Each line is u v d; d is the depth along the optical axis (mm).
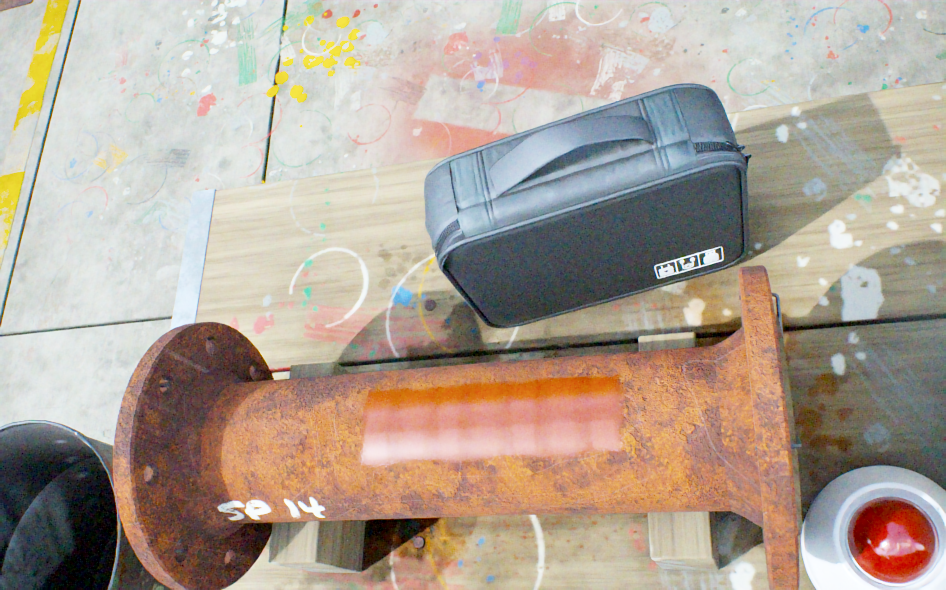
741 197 670
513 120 1836
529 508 609
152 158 2116
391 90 1968
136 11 2340
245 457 647
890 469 641
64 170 2196
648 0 1843
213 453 655
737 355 561
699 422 553
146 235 2030
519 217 642
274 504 653
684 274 767
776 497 492
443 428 604
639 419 565
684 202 650
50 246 2112
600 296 780
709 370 569
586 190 629
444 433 603
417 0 2045
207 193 994
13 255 2140
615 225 664
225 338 739
